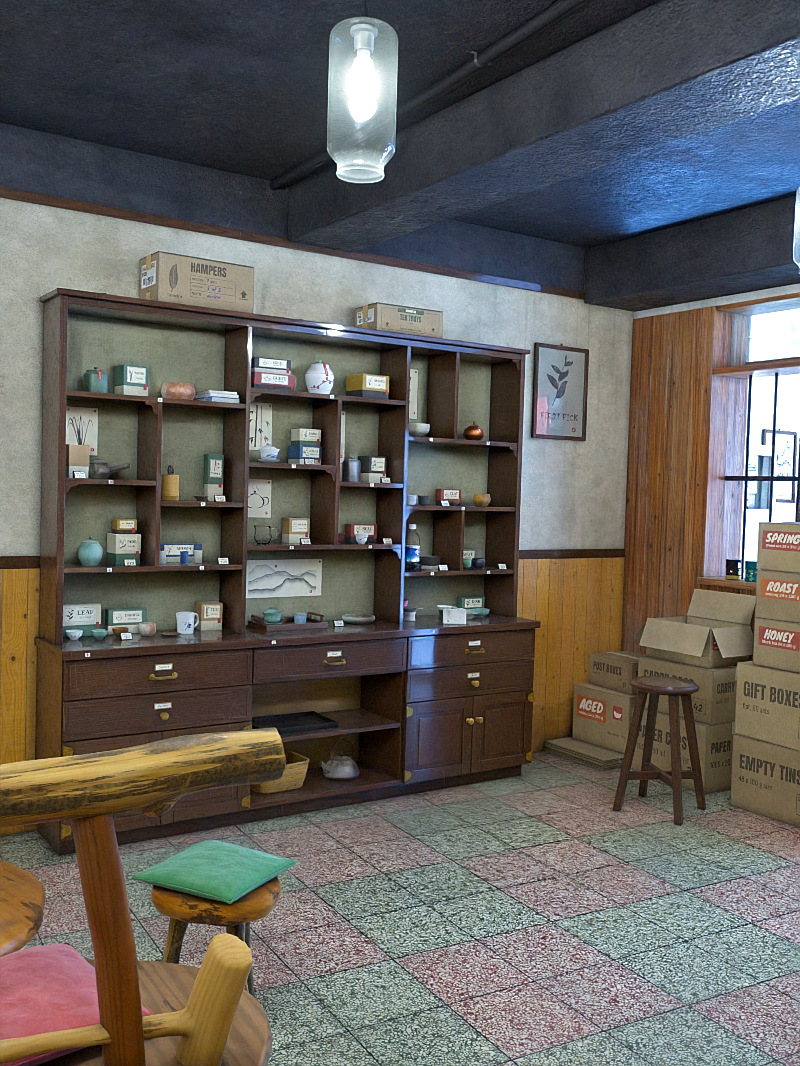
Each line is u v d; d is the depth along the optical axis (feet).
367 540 15.728
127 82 11.302
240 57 10.549
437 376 16.201
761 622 14.975
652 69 9.120
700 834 13.958
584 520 18.598
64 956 6.114
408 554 15.635
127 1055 5.196
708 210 15.659
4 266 12.829
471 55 10.335
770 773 14.749
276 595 15.099
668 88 8.992
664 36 9.006
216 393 13.708
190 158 13.871
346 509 15.705
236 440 14.114
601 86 9.646
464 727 15.625
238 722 13.546
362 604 15.953
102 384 13.029
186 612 13.980
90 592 13.569
